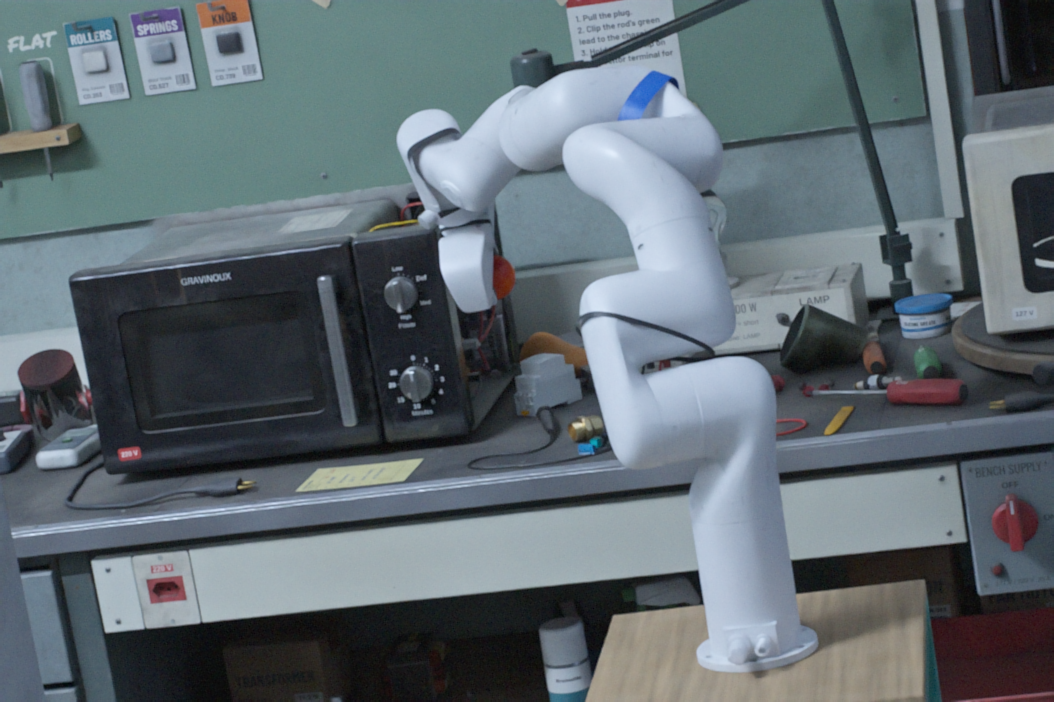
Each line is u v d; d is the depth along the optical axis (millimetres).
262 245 3939
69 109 4487
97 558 3870
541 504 3772
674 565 3741
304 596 3830
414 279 3874
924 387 3736
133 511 3868
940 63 4254
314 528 3828
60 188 4518
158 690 4212
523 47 4355
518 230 4436
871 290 4315
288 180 4458
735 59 4310
